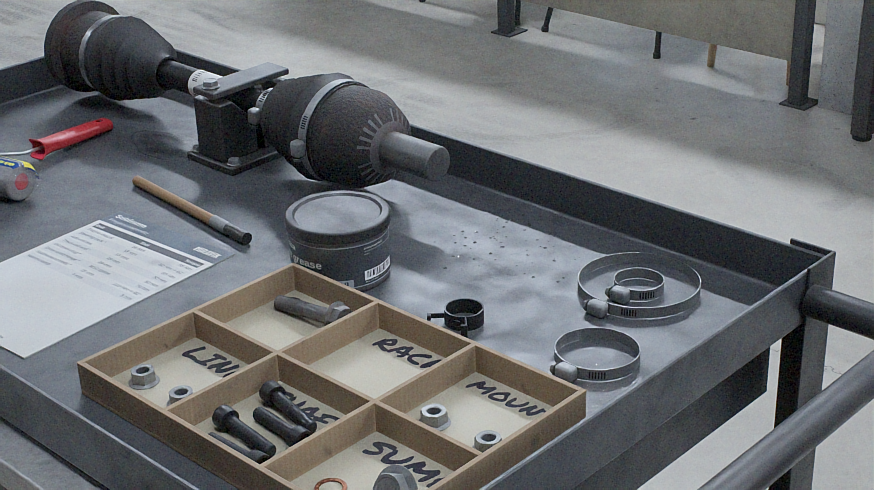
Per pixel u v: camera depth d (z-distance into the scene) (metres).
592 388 0.975
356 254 1.096
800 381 1.075
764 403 2.505
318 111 1.236
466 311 1.078
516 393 0.964
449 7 4.753
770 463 0.849
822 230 3.125
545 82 4.053
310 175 1.276
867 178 3.372
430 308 1.086
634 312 1.057
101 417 0.962
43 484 0.912
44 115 1.496
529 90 3.997
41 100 1.538
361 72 4.182
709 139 3.624
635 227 1.178
